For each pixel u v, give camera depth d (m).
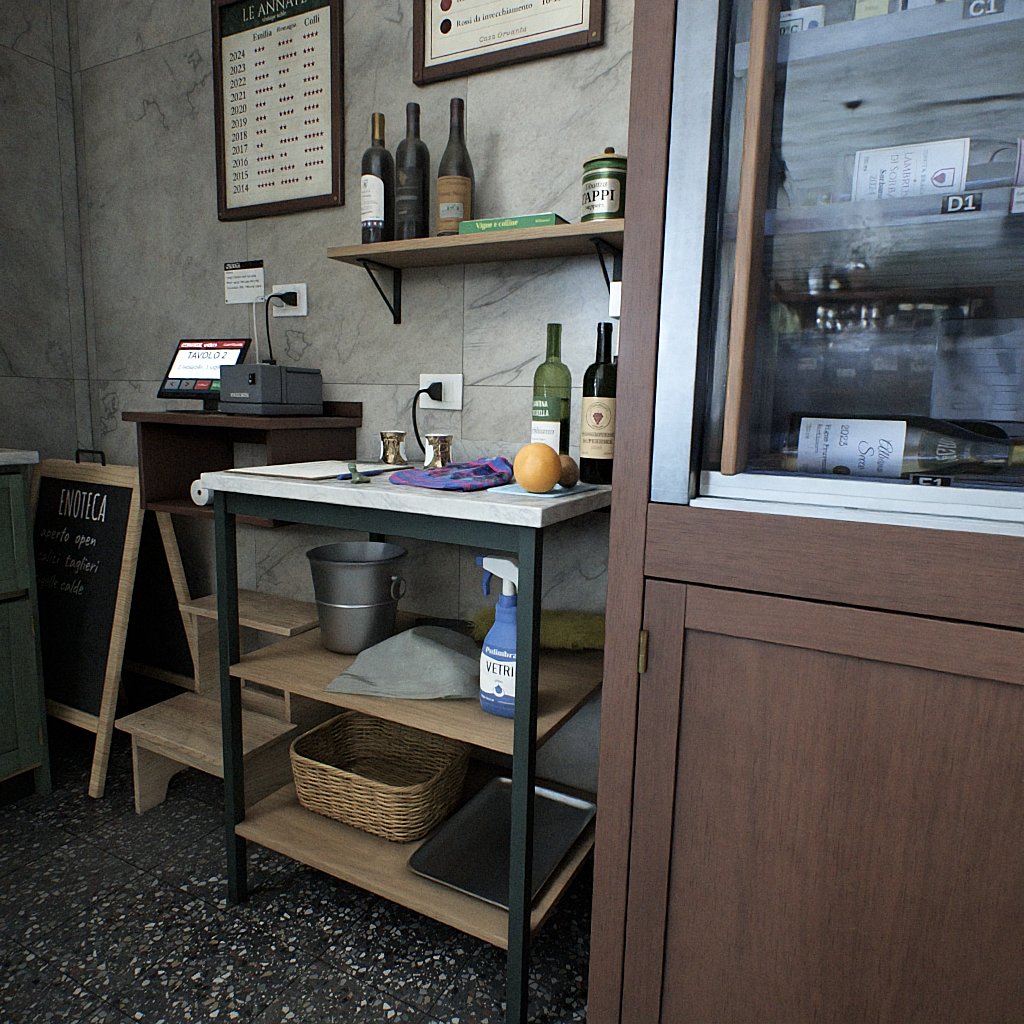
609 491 1.252
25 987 1.242
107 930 1.380
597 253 1.450
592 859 1.633
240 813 1.441
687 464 0.776
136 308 2.148
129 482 1.875
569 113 1.453
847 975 0.762
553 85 1.462
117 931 1.378
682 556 0.786
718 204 0.781
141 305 2.136
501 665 1.177
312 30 1.713
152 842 1.654
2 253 2.042
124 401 2.225
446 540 1.115
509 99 1.510
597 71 1.416
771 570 0.744
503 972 1.306
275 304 1.836
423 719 1.175
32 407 2.152
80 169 2.194
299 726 1.770
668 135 0.743
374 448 1.766
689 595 0.788
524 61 1.478
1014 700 0.661
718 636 0.784
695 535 0.777
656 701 0.821
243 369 1.593
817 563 0.722
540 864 1.335
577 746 1.617
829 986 0.772
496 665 1.181
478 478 1.239
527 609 1.055
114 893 1.482
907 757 0.709
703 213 0.737
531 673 1.066
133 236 2.116
